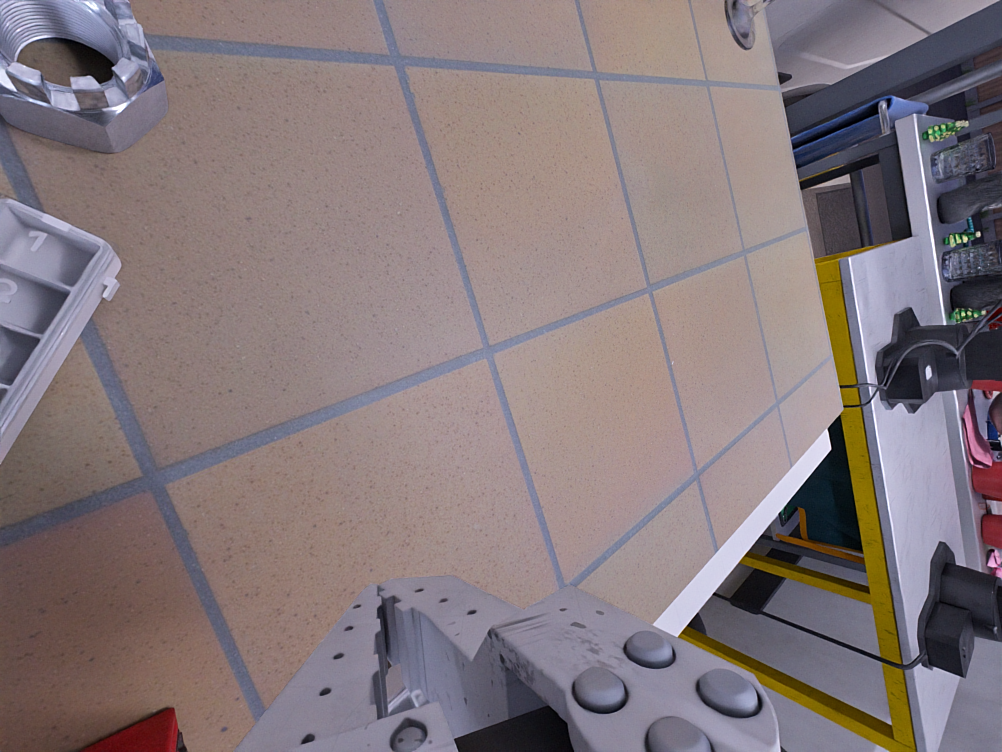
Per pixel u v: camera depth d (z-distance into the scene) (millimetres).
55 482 142
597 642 58
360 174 205
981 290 1020
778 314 442
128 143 154
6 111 131
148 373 156
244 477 172
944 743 1061
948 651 782
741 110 421
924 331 817
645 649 54
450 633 80
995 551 1142
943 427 1003
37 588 138
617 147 312
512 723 55
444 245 228
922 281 967
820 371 494
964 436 1074
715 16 402
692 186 365
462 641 77
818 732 1148
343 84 202
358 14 208
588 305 287
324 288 193
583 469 276
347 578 191
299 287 187
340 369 195
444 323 225
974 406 1137
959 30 1118
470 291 235
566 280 276
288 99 188
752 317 411
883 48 1997
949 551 939
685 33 372
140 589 152
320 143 195
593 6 306
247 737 61
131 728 146
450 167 233
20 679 135
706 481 353
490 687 65
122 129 146
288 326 183
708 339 366
